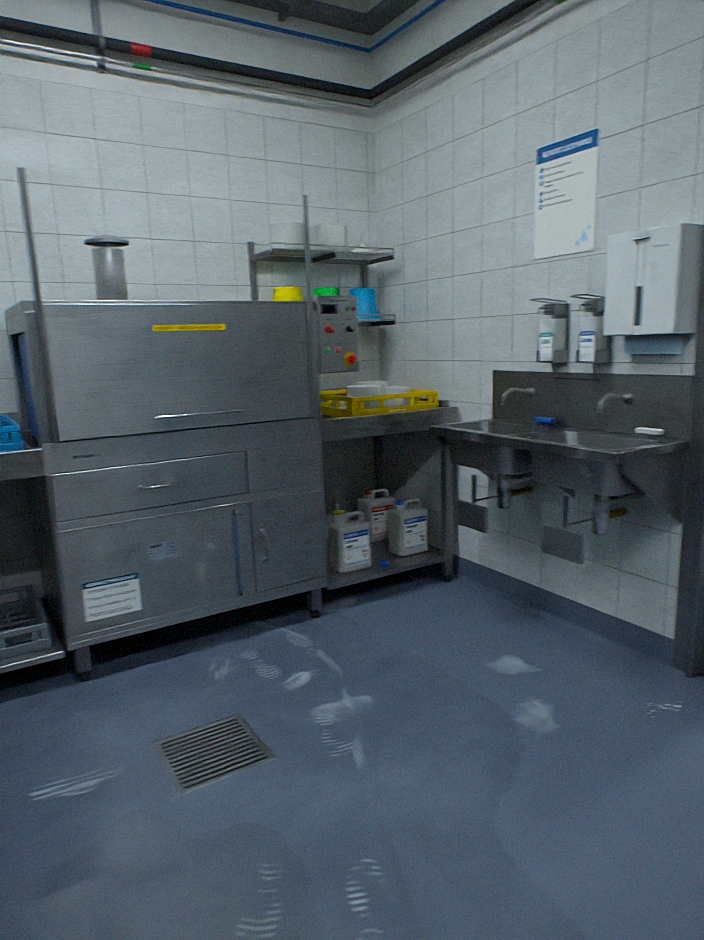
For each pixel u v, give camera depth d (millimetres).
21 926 1452
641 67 2244
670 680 2380
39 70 2719
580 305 2427
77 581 2407
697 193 2140
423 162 3255
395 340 3651
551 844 1634
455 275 3167
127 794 1867
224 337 2533
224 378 2559
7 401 2848
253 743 2097
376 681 2437
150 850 1657
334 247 3282
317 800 1816
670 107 2178
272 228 3188
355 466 3839
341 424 2888
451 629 2851
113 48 2791
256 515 2740
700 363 2202
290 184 3360
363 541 3179
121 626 2519
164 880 1563
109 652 2741
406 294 3512
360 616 3015
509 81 2733
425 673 2484
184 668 2583
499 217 2879
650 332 2204
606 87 2364
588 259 2523
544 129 2616
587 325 2468
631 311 2253
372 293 3456
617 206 2389
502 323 2948
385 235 3600
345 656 2638
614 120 2355
